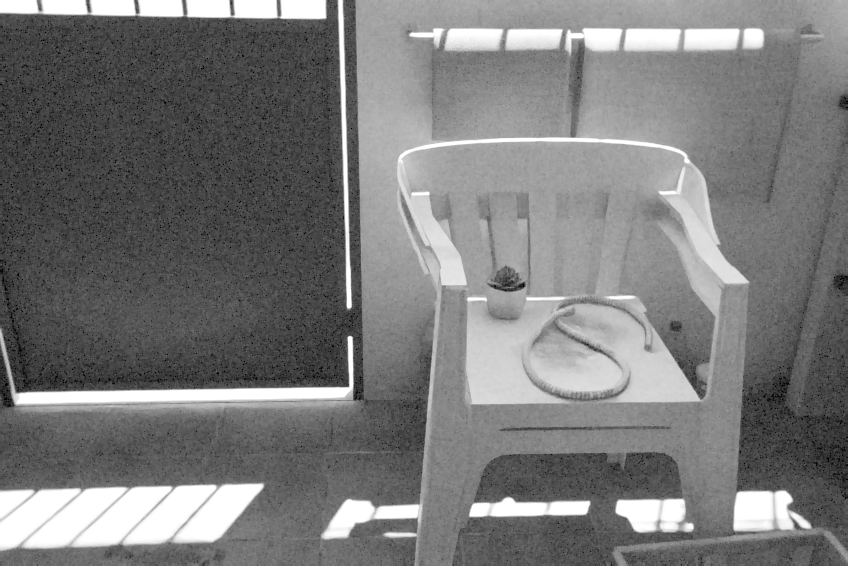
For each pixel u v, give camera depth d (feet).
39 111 6.282
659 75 6.000
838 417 7.355
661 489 6.399
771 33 6.006
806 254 7.073
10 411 7.241
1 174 6.471
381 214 6.722
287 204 6.689
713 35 5.981
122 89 6.243
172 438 6.904
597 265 7.016
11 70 6.148
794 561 5.734
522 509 6.157
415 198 5.586
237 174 6.563
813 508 6.239
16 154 6.411
